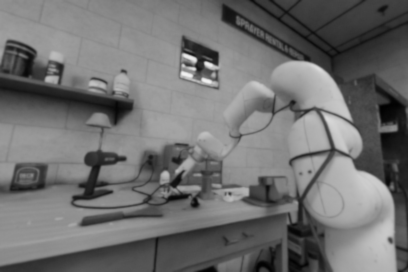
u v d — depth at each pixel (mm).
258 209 638
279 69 395
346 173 232
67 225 406
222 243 583
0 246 308
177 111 1252
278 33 2024
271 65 1889
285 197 631
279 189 647
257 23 1840
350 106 1518
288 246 1229
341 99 332
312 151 268
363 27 2089
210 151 609
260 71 1782
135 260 444
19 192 673
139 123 1106
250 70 1704
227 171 1428
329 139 247
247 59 1698
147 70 1169
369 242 257
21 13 867
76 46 973
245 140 1570
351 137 274
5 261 307
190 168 678
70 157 907
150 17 1220
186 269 519
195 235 536
